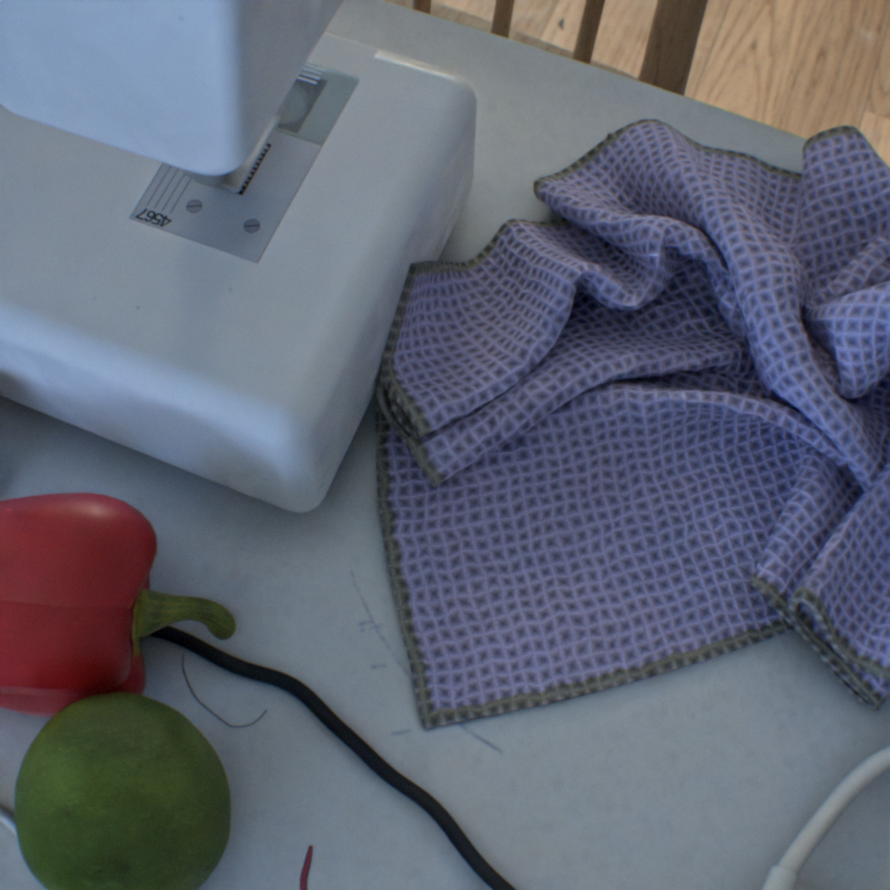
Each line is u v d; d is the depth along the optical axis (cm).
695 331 54.2
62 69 35.7
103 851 39.2
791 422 49.9
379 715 48.1
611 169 57.6
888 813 46.6
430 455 50.3
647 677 48.6
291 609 49.7
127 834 39.3
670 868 45.8
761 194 57.0
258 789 46.9
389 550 50.4
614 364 51.2
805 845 44.6
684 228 52.0
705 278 55.3
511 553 50.4
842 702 48.3
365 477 52.0
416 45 61.2
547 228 56.3
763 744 47.7
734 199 56.0
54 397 49.4
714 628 49.3
